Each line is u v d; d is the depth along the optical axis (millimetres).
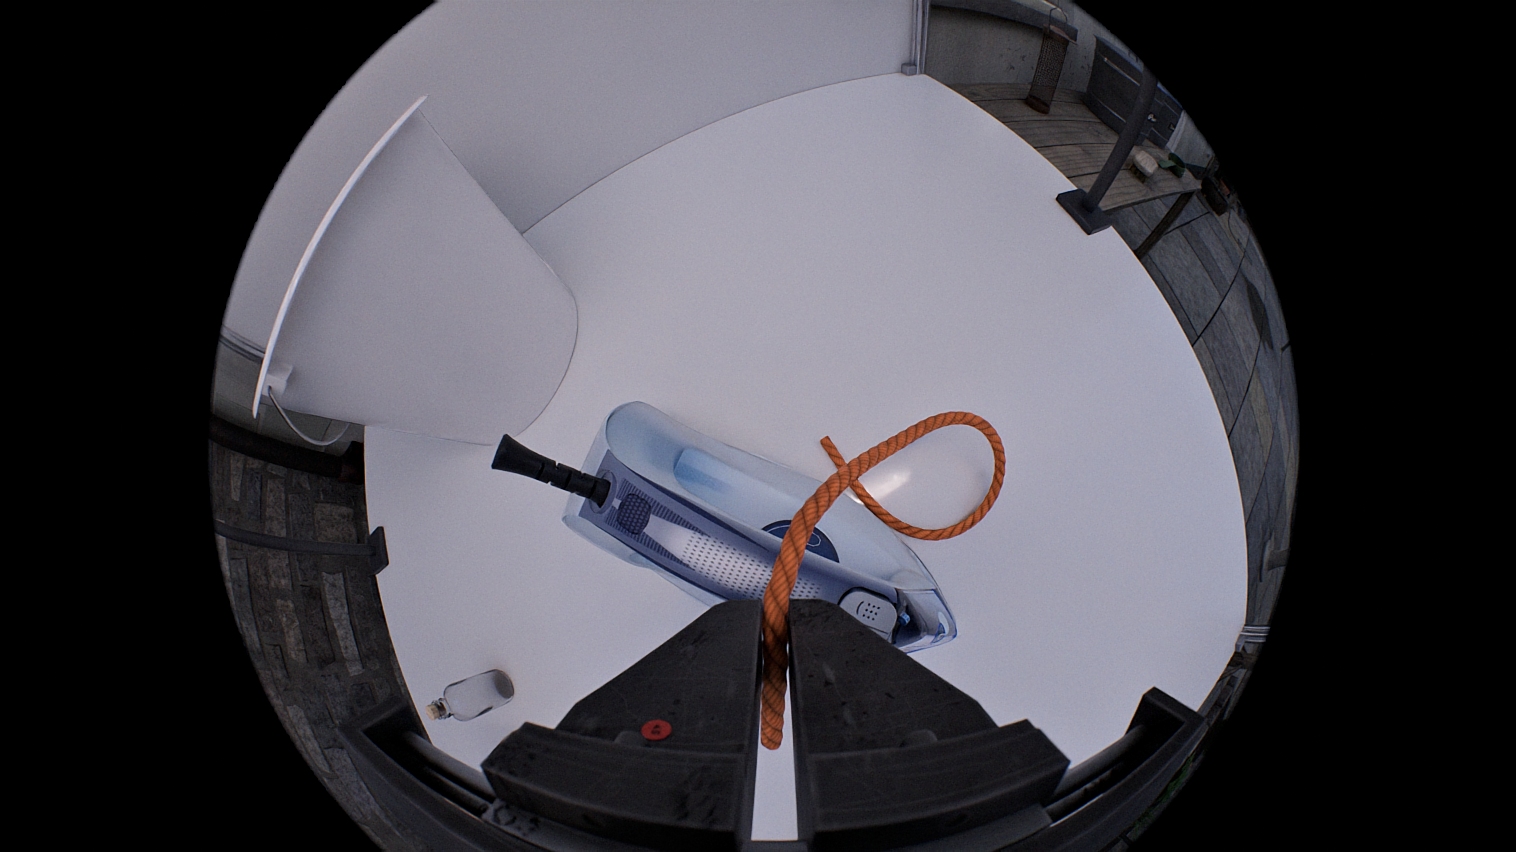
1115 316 232
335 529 616
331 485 650
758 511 224
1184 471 190
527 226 391
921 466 249
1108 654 183
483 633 290
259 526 293
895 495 248
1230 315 776
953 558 231
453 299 179
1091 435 223
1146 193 342
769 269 304
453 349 197
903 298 276
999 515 230
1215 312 836
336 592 536
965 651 215
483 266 196
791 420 273
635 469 163
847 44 292
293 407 108
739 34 254
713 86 320
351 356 126
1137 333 224
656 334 312
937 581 231
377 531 343
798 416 273
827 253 297
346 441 643
